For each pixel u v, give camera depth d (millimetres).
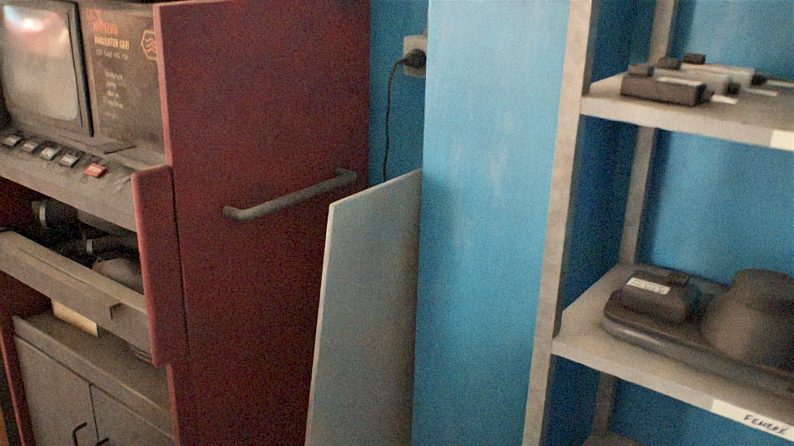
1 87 1667
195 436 1465
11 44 1566
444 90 1337
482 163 1333
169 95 1218
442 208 1417
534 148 1261
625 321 1115
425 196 1434
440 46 1315
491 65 1265
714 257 1349
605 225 1459
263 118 1404
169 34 1189
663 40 1244
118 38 1351
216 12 1254
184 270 1338
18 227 1804
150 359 1696
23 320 1826
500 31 1236
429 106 1367
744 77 1057
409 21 1602
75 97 1476
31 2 1480
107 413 1656
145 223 1242
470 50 1281
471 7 1255
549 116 1227
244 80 1342
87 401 1702
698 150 1311
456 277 1446
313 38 1460
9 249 1693
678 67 1041
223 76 1300
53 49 1470
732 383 1035
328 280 1303
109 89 1415
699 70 1087
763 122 885
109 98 1424
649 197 1391
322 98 1525
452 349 1506
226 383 1501
